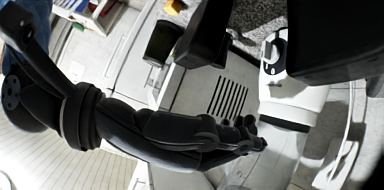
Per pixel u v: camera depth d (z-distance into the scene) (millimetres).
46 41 99
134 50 816
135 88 797
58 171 713
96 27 1486
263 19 206
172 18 343
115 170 1377
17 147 450
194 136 81
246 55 383
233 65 366
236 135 86
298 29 95
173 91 309
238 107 360
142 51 831
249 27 249
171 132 80
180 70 318
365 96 94
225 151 95
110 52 1989
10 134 470
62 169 787
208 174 513
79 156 1218
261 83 221
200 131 81
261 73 225
